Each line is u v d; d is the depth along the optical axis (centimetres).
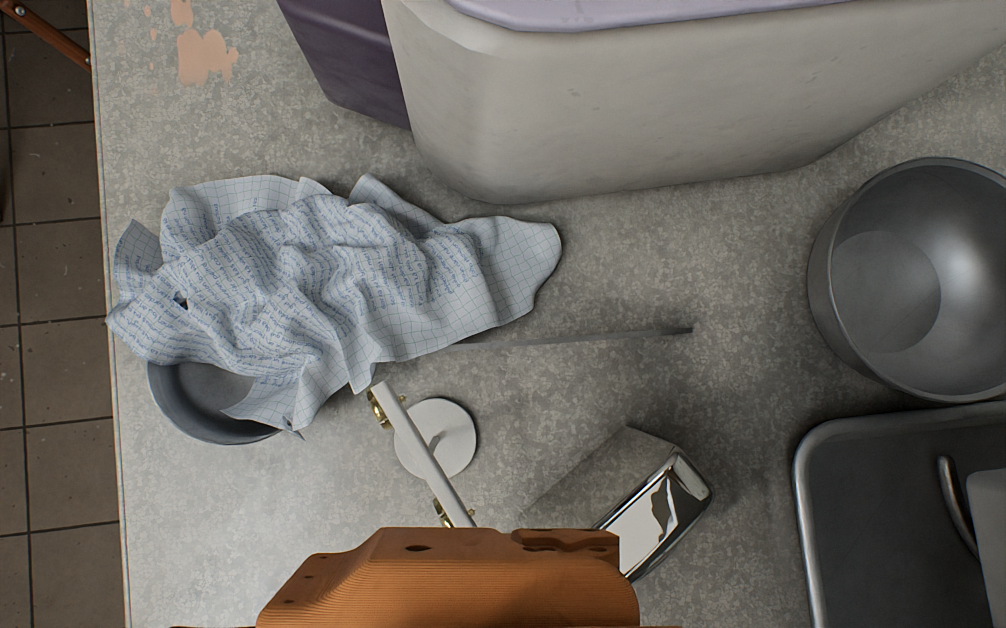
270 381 30.6
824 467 32.2
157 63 32.7
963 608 31.8
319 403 27.7
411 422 22.9
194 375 29.7
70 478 115.5
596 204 33.2
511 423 31.7
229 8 33.2
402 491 31.1
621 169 27.8
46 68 123.1
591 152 24.9
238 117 32.6
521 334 32.2
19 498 114.7
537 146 23.4
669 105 21.1
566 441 31.8
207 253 26.4
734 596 31.5
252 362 27.9
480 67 17.7
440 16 16.7
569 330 32.4
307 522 30.7
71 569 114.0
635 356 32.4
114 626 113.4
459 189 30.6
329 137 32.7
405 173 32.8
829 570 31.7
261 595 30.3
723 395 32.5
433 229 31.3
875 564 31.8
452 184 30.4
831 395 32.8
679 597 31.3
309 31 24.1
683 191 33.5
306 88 32.9
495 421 31.7
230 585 30.2
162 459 30.7
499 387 31.9
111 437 116.7
